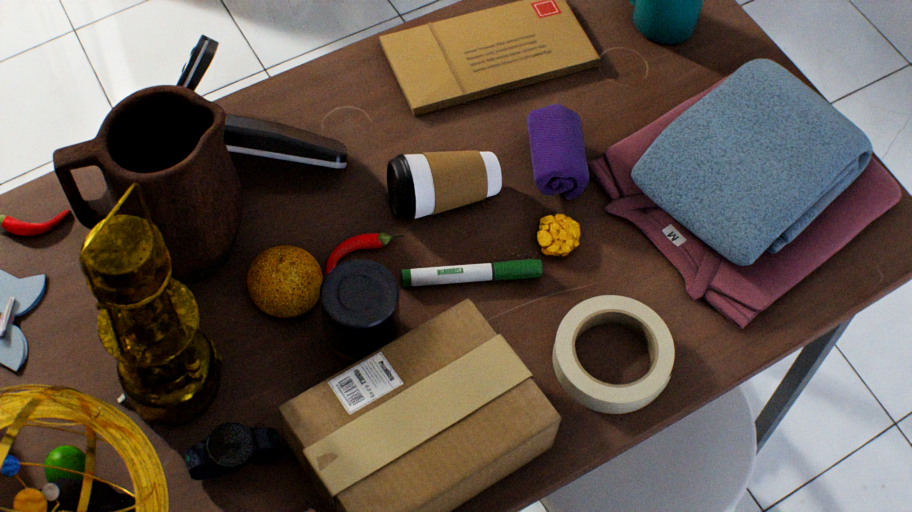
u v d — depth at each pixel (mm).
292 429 953
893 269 1138
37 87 2159
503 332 1085
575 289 1112
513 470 1005
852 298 1118
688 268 1120
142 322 907
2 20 2251
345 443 945
